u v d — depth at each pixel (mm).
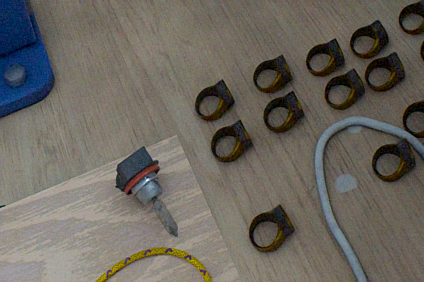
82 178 584
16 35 650
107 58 658
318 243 516
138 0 696
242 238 529
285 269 509
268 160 565
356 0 648
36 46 662
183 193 559
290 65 617
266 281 506
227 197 552
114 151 596
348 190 537
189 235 537
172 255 530
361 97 584
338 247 511
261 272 511
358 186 537
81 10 701
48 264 543
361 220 520
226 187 557
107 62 655
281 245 520
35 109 637
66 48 675
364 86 590
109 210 562
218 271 516
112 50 663
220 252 524
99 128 613
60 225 561
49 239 556
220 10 669
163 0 690
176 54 647
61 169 595
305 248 515
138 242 541
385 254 501
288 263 511
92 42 673
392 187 531
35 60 651
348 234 515
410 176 533
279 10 657
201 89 618
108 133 608
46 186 587
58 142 612
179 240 536
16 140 621
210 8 673
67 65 662
